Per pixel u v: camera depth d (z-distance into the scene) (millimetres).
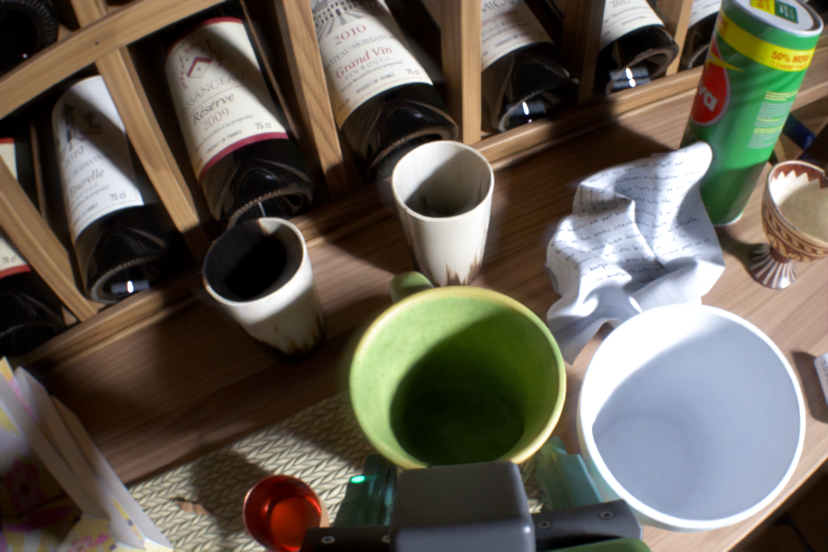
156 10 211
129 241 296
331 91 368
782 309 361
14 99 188
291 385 328
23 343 303
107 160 304
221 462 292
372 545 140
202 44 337
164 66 357
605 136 461
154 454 295
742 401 261
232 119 327
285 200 372
